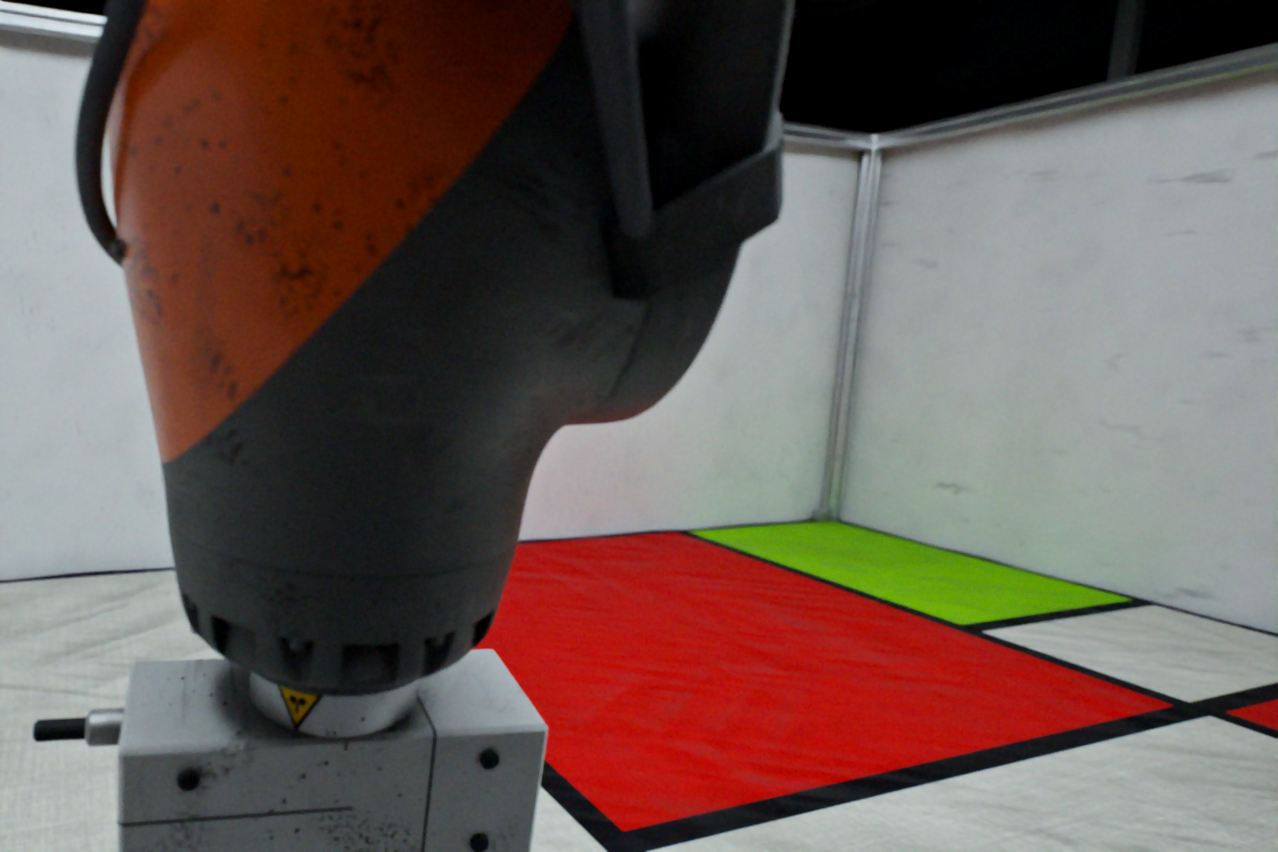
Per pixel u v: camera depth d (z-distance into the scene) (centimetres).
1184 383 88.4
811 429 125.9
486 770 25.8
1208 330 86.3
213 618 22.2
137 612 79.0
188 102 17.0
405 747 24.9
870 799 50.2
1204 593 87.2
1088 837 47.0
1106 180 94.1
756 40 18.5
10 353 84.8
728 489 121.8
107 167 85.4
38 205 83.9
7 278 83.6
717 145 19.4
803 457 126.1
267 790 24.3
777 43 18.4
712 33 19.1
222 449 19.8
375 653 21.8
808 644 75.6
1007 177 104.1
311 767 24.4
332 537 19.9
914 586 94.6
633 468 115.4
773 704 63.0
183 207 17.7
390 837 25.7
